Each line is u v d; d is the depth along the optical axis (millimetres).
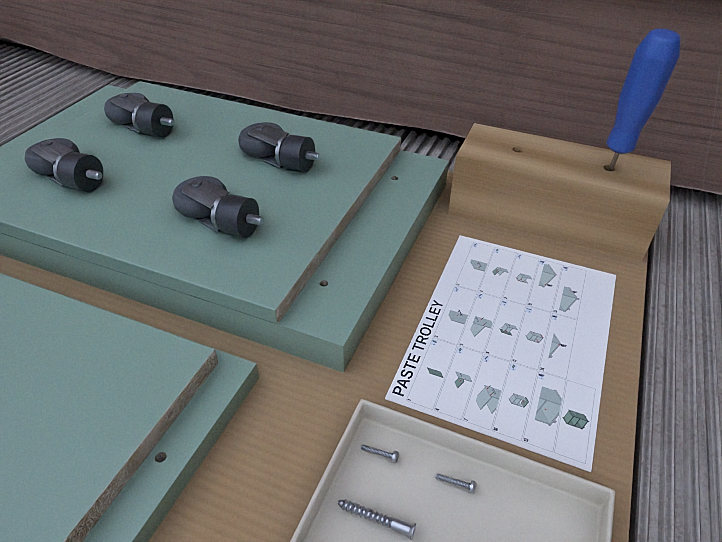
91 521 337
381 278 479
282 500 371
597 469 388
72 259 500
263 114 657
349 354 448
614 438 406
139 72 815
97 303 500
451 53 631
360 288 470
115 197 535
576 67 591
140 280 478
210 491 375
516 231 578
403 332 477
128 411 380
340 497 369
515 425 412
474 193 571
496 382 440
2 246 534
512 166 539
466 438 380
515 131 588
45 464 352
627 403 427
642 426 420
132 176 561
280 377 442
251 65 738
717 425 420
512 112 640
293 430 408
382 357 458
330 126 638
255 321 449
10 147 629
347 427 386
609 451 398
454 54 630
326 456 394
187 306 475
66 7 802
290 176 563
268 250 480
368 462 387
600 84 591
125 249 480
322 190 546
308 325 440
